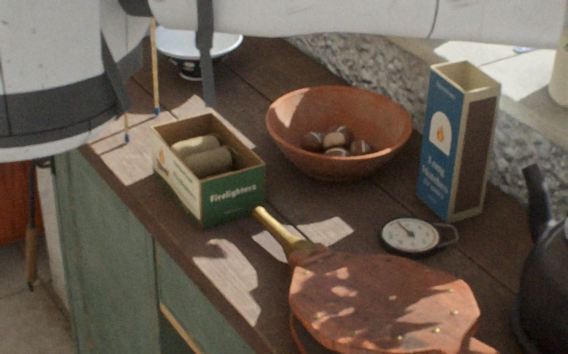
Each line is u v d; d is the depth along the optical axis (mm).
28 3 282
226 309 961
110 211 1283
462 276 990
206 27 306
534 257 869
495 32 296
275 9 301
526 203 1114
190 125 1124
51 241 2070
